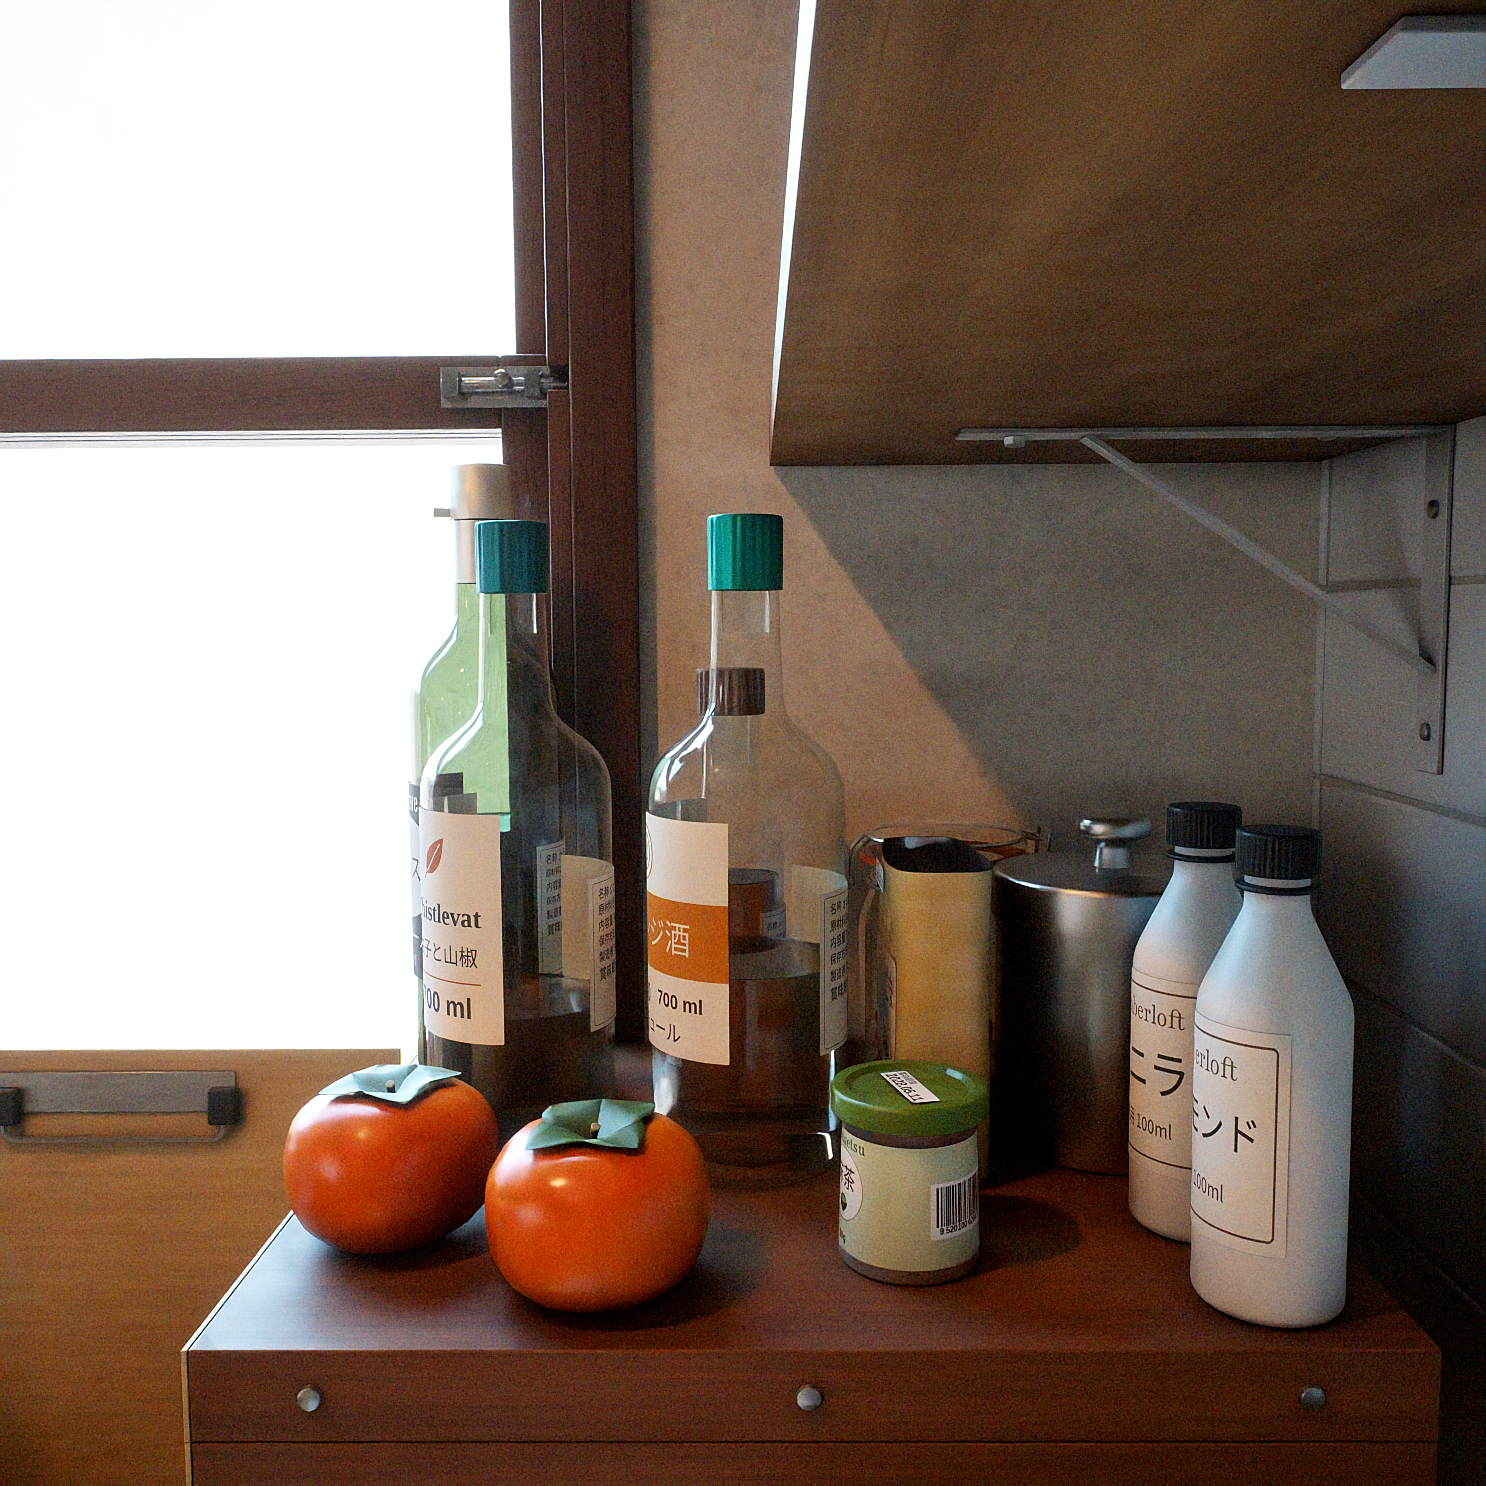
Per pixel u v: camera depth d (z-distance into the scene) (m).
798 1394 0.423
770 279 0.717
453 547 0.665
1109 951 0.545
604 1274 0.428
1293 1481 0.425
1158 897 0.540
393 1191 0.469
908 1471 0.426
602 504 0.716
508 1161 0.450
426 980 0.582
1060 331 0.390
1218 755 0.736
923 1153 0.459
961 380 0.468
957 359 0.431
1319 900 0.728
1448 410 0.544
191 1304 0.747
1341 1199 0.433
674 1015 0.545
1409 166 0.249
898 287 0.337
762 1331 0.434
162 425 0.748
